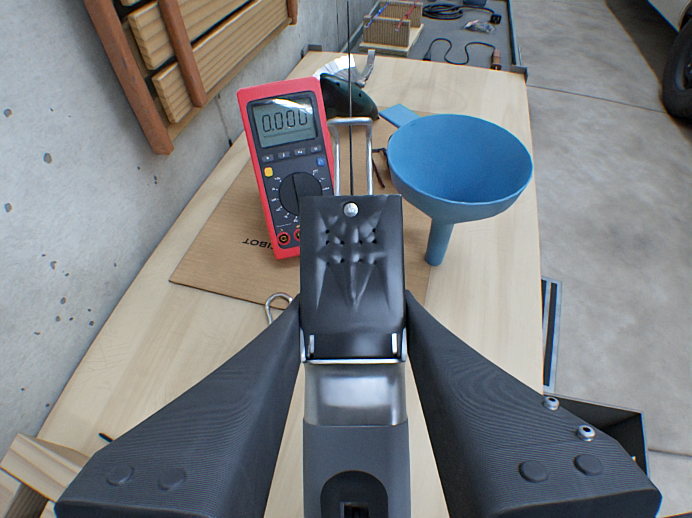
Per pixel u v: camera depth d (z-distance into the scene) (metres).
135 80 0.326
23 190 0.273
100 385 0.344
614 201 1.748
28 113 0.261
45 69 0.264
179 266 0.426
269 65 0.644
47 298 0.317
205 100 0.403
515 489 0.052
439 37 0.953
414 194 0.280
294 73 0.716
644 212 1.700
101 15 0.272
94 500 0.050
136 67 0.322
